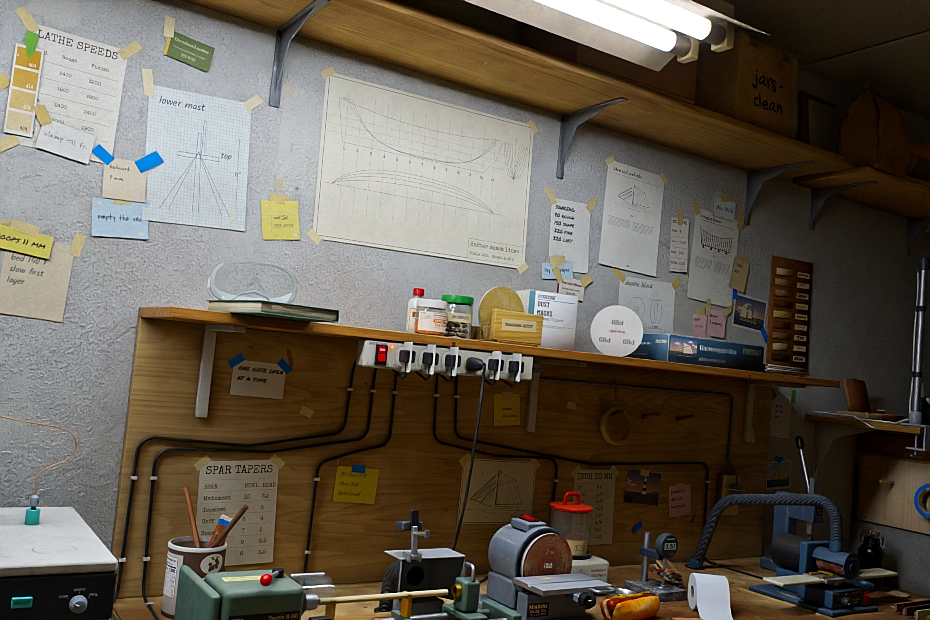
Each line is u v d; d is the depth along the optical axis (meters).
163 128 1.652
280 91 1.776
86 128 1.577
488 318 1.904
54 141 1.545
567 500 2.155
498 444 2.041
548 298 1.990
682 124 2.165
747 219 2.564
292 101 1.795
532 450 2.096
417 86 1.957
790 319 2.670
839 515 2.027
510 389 2.061
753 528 2.537
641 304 2.332
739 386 2.506
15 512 1.373
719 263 2.499
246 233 1.740
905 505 2.681
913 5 2.224
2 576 1.071
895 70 2.666
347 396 1.829
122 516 1.583
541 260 2.148
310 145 1.816
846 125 2.562
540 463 2.109
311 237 1.813
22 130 1.518
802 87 2.715
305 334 1.779
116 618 1.496
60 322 1.554
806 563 2.033
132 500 1.593
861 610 1.978
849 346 2.843
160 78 1.650
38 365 1.534
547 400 2.121
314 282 1.820
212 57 1.704
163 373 1.624
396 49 1.826
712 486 2.442
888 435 2.764
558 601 1.662
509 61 1.835
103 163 1.594
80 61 1.572
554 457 2.123
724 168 2.516
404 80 1.939
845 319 2.832
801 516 2.338
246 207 1.741
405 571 1.566
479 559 2.010
